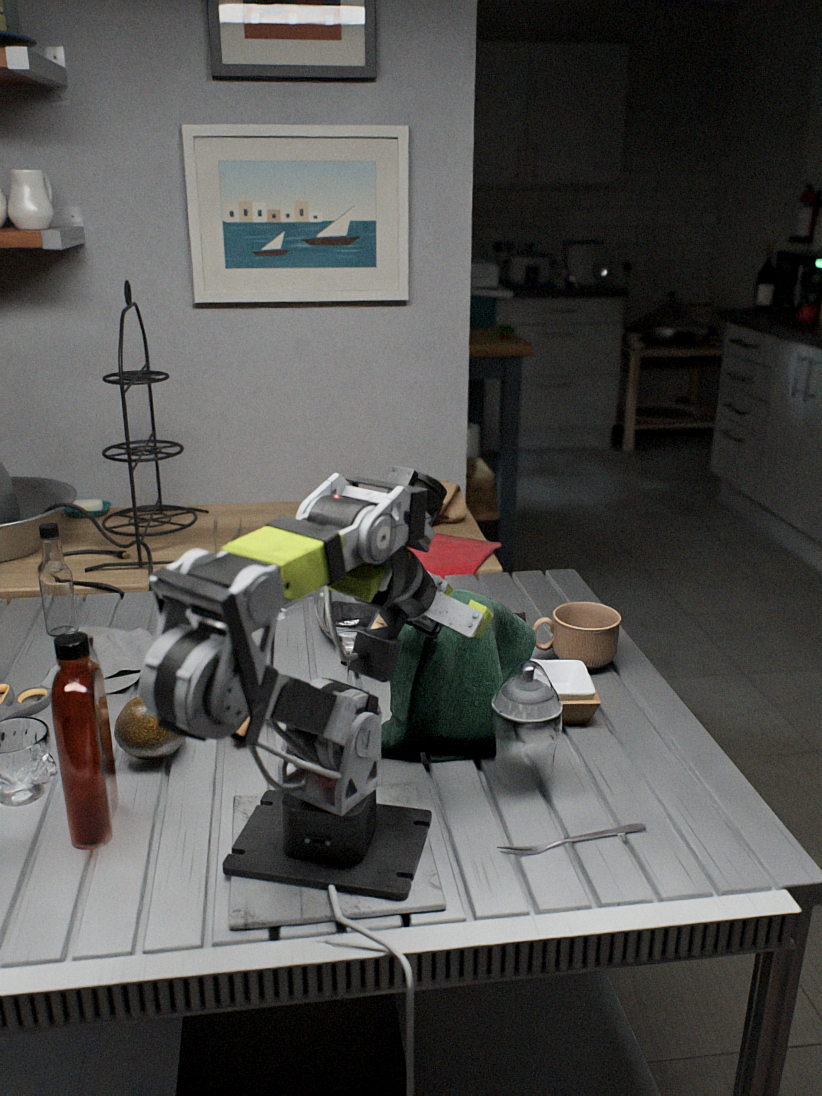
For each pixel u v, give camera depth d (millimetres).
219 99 1791
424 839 951
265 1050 1316
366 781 916
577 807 1026
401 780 1072
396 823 971
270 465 2046
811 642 3248
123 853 954
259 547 782
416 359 2003
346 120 1829
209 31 1727
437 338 1993
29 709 1198
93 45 1737
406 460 2077
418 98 1830
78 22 1722
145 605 1521
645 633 3314
